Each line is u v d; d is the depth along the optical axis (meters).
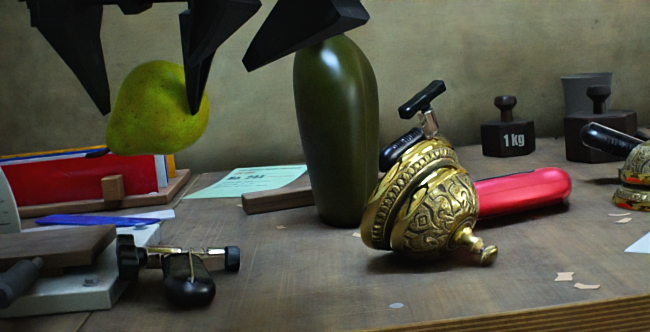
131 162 0.996
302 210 0.891
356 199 0.783
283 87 1.209
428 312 0.544
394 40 1.212
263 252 0.733
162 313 0.588
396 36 1.212
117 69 1.187
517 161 1.059
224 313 0.578
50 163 0.988
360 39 1.208
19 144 1.189
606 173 0.932
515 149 1.092
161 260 0.654
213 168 1.216
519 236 0.707
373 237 0.646
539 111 1.241
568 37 1.231
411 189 0.631
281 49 0.552
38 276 0.606
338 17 0.528
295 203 0.903
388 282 0.616
